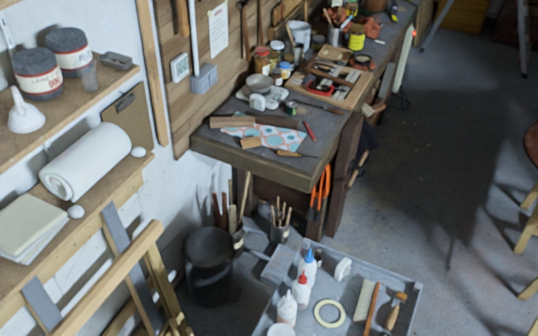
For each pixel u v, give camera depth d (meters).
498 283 2.664
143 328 2.385
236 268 2.683
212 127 2.178
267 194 2.809
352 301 1.647
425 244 2.853
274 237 2.769
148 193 2.035
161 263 1.987
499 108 3.932
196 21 1.906
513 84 4.214
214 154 2.140
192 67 1.991
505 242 2.883
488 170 3.361
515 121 3.805
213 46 2.090
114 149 1.418
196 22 1.908
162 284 2.022
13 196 1.363
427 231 2.928
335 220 2.631
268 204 3.054
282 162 2.027
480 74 4.323
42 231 1.223
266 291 2.579
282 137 2.150
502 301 2.579
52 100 1.181
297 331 1.558
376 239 2.869
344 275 1.689
